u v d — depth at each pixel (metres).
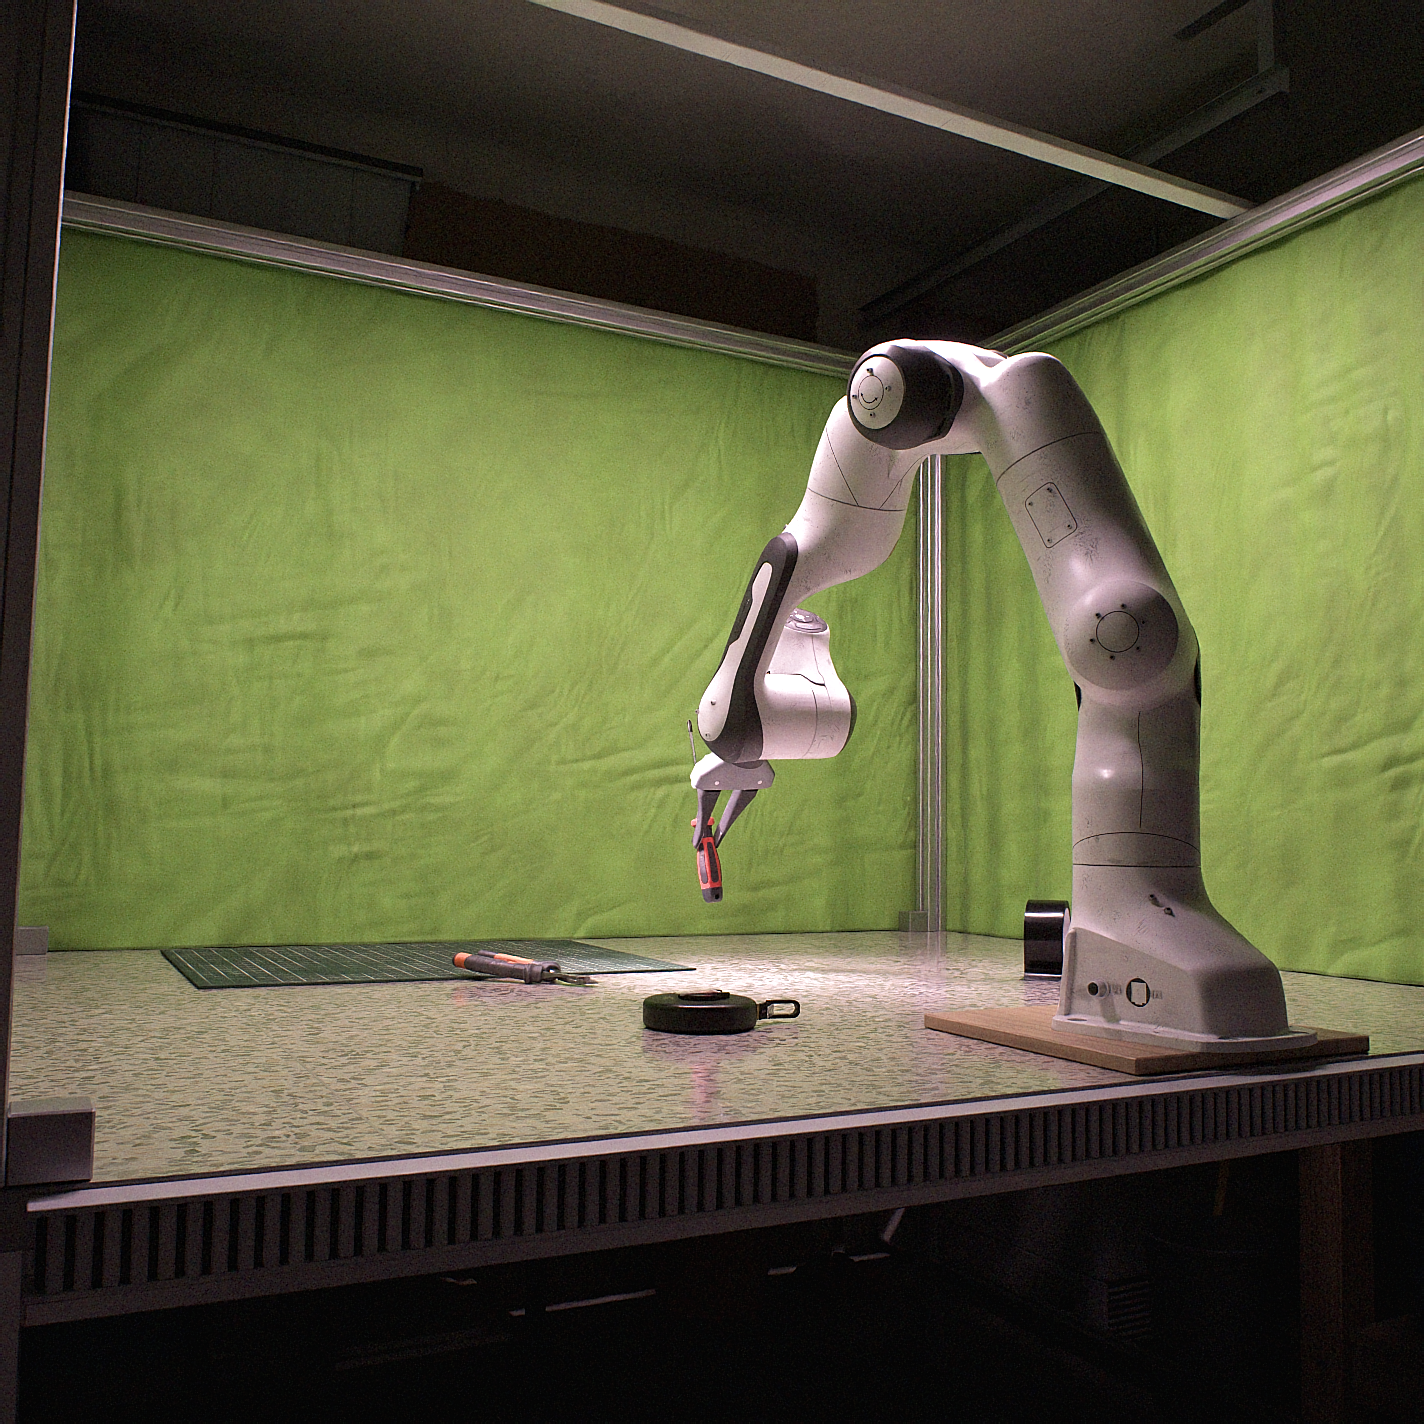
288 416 2.032
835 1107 0.881
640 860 2.246
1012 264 3.467
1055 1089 0.955
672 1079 0.971
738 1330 2.606
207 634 1.950
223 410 1.983
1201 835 1.952
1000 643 2.383
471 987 1.504
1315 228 1.830
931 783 2.469
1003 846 2.342
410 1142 0.765
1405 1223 2.537
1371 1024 1.295
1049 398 1.218
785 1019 1.287
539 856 2.158
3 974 0.655
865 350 3.302
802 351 2.416
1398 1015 1.362
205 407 1.969
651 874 2.253
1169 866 1.178
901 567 2.534
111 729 1.879
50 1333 1.949
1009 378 1.235
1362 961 1.717
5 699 0.664
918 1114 0.876
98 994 1.384
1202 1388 1.820
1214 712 1.954
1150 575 1.139
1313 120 2.733
